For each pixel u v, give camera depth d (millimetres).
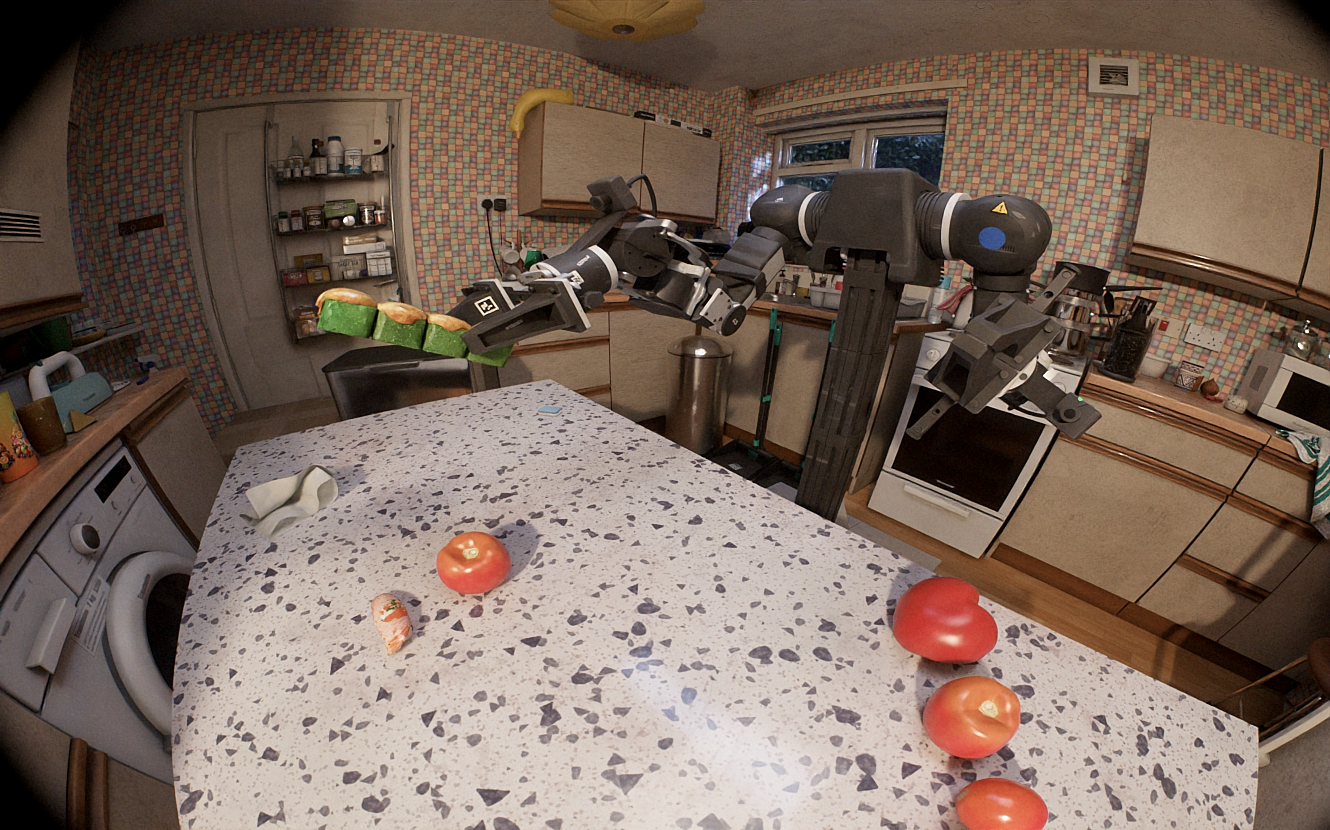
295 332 1333
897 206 403
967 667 313
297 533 416
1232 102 487
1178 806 129
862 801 204
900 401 1687
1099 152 963
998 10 712
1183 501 823
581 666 313
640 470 638
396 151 1256
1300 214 435
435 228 1554
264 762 161
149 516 424
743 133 2016
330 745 196
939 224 388
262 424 1107
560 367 1743
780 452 2075
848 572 443
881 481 1568
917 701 284
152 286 850
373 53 919
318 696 232
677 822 192
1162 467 853
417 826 158
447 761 212
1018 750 225
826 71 1525
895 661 326
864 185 418
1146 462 898
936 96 1277
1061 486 1111
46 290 260
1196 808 119
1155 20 415
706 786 220
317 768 175
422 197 1441
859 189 425
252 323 1220
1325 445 487
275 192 1036
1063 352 1195
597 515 523
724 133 2038
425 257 1594
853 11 942
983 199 338
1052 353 1179
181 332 1012
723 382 1901
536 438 723
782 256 563
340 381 886
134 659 231
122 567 304
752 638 354
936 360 1253
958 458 1305
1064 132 1013
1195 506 796
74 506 243
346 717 223
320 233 1244
